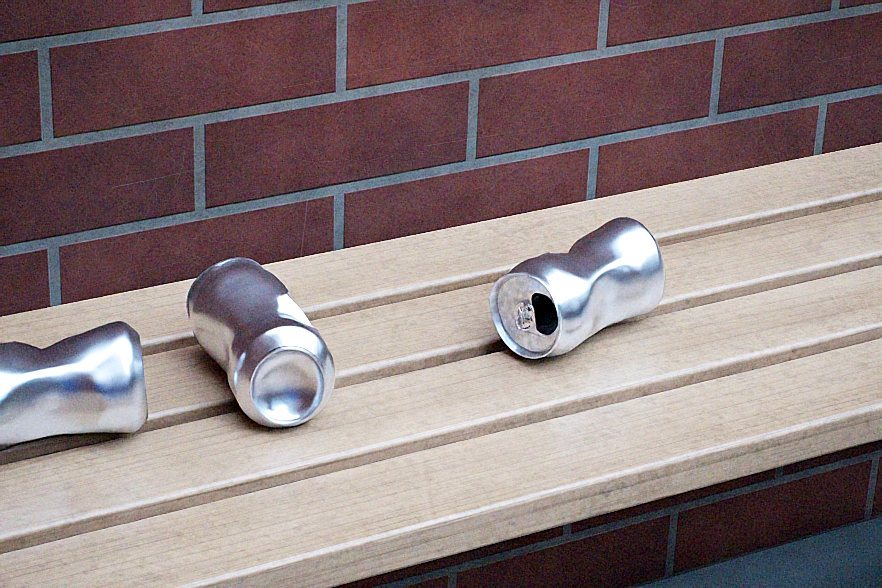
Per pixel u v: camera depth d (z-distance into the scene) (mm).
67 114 1561
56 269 1608
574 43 1742
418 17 1664
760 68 1842
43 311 1508
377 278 1568
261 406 1368
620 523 1986
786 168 1762
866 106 1916
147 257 1640
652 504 1995
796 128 1888
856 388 1452
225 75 1607
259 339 1353
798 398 1438
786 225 1669
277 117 1643
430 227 1750
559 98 1757
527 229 1647
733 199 1707
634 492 1361
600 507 1353
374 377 1461
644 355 1482
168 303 1524
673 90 1808
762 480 2049
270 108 1637
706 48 1806
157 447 1357
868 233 1661
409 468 1346
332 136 1672
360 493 1319
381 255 1601
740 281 1584
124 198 1610
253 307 1400
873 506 2137
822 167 1767
